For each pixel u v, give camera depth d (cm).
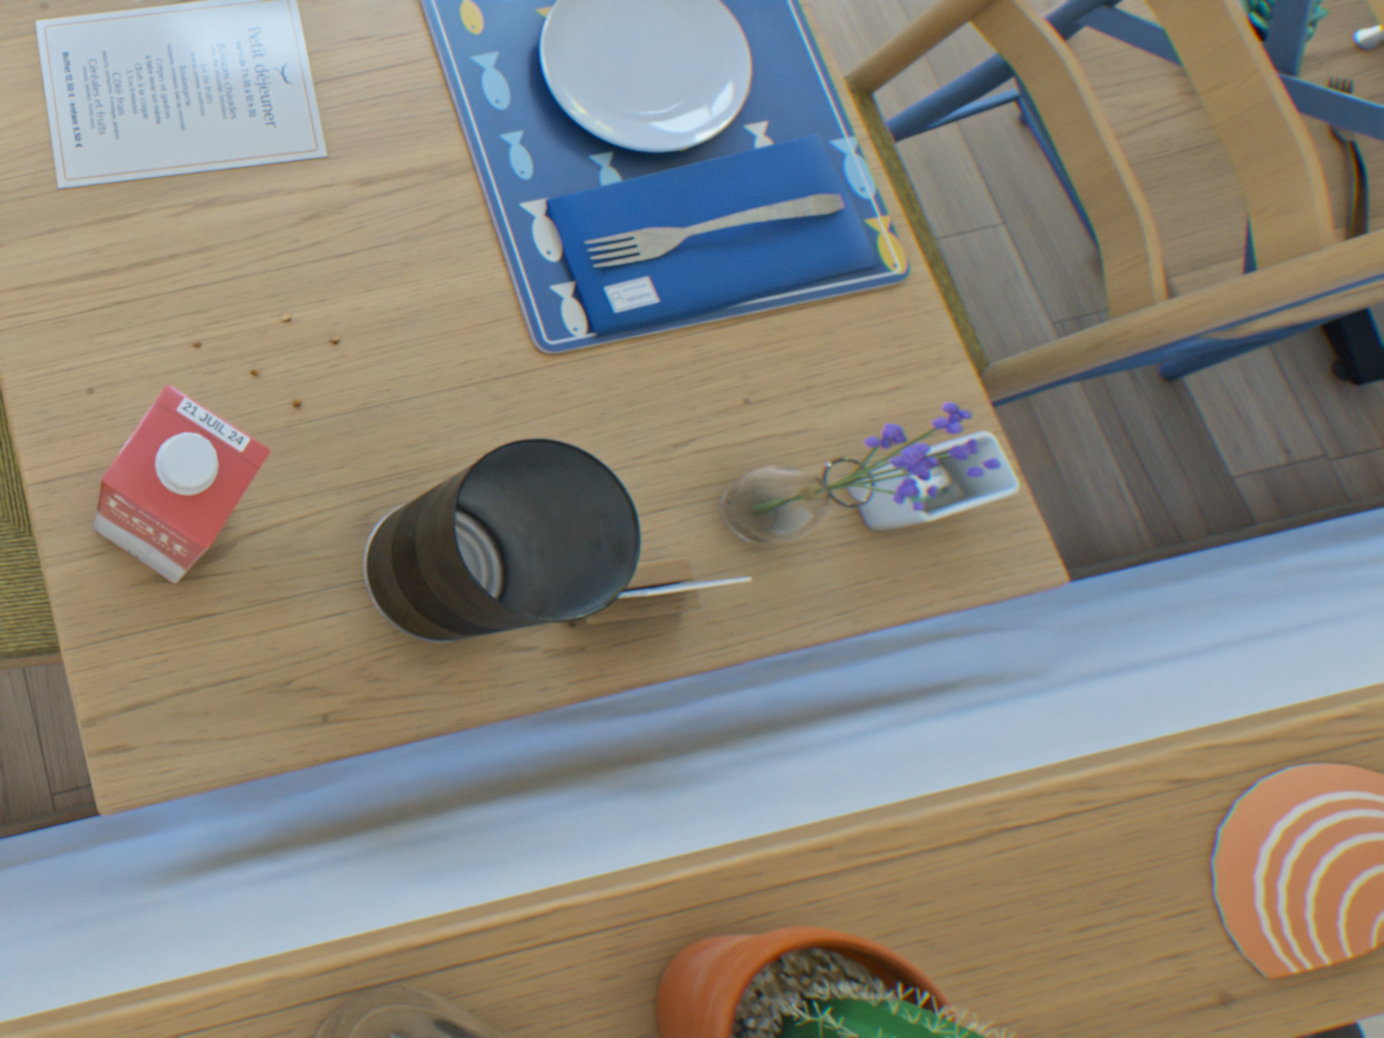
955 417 64.4
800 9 94.7
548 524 75.8
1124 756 51.8
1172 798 50.7
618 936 49.7
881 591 83.4
